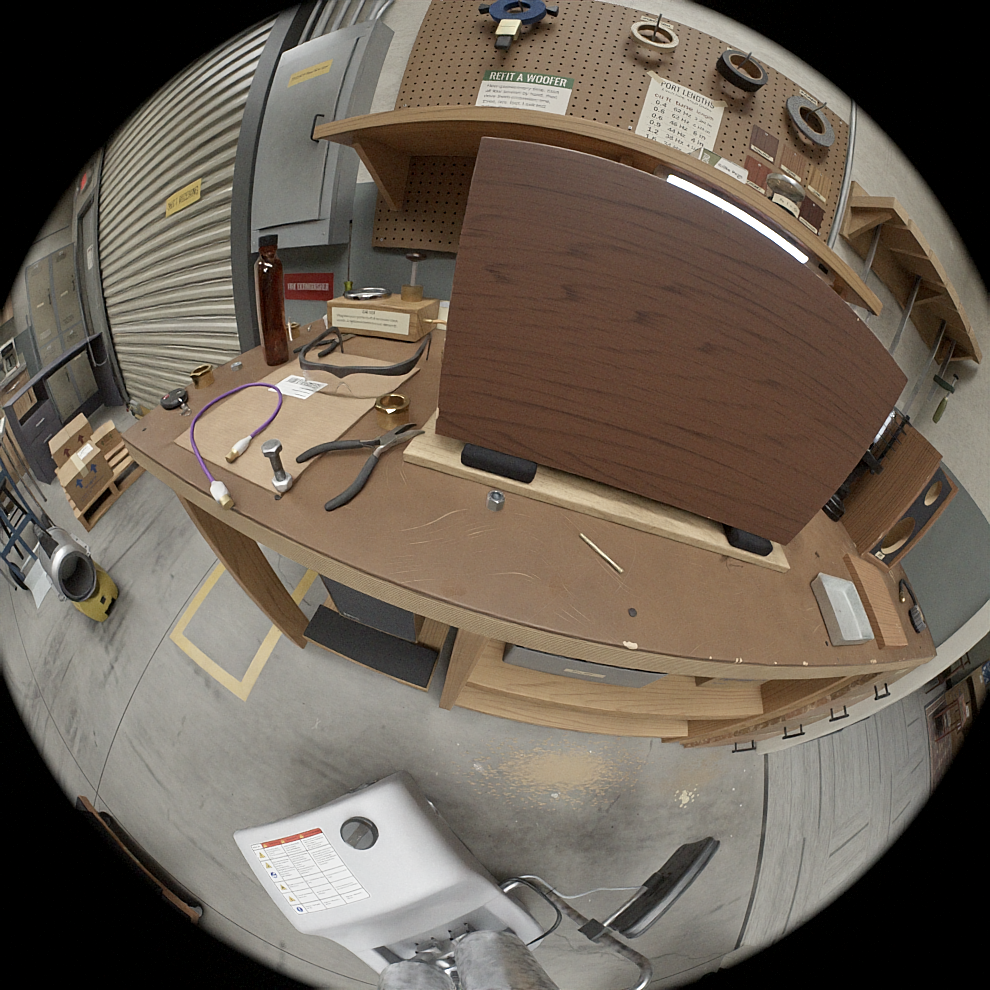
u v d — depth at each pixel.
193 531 0.974
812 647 0.208
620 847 0.503
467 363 0.233
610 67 0.199
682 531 0.284
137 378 1.087
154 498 0.997
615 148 0.256
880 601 0.258
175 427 0.257
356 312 0.493
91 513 0.748
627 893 0.358
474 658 0.378
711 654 0.200
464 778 0.661
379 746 0.680
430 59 0.221
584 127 0.226
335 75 0.199
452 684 0.522
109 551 0.703
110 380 1.194
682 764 0.721
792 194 0.215
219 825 0.292
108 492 0.882
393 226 0.566
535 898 0.369
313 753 0.603
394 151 0.381
